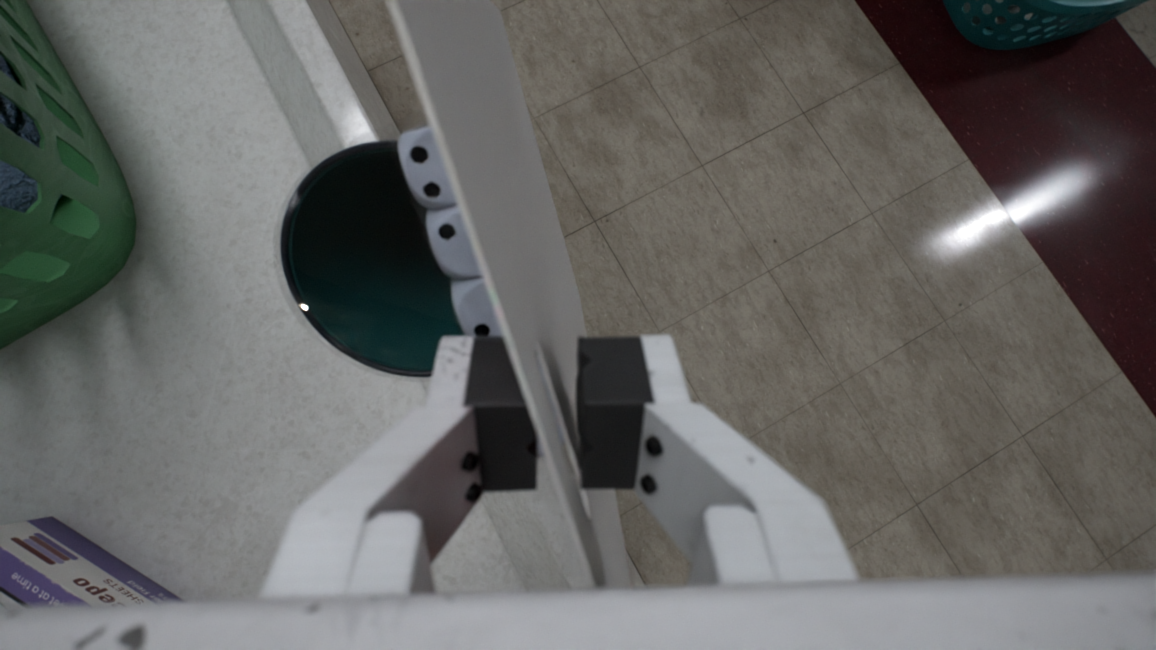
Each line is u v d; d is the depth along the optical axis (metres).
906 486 1.342
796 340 1.401
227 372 0.531
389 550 0.060
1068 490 1.356
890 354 1.403
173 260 0.550
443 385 0.082
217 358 0.534
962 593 0.050
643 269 1.420
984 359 1.411
